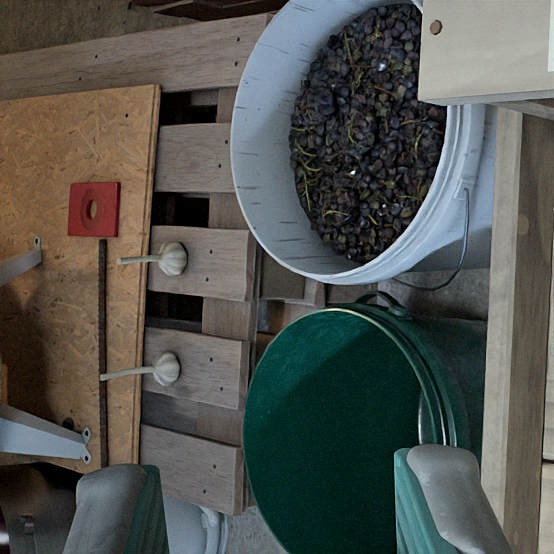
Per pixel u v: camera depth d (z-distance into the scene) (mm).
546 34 439
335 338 1515
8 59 1957
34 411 1872
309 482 1546
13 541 1727
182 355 1649
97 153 1752
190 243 1635
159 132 1680
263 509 1467
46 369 1846
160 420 1889
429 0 473
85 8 2274
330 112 1415
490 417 604
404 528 186
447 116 1234
